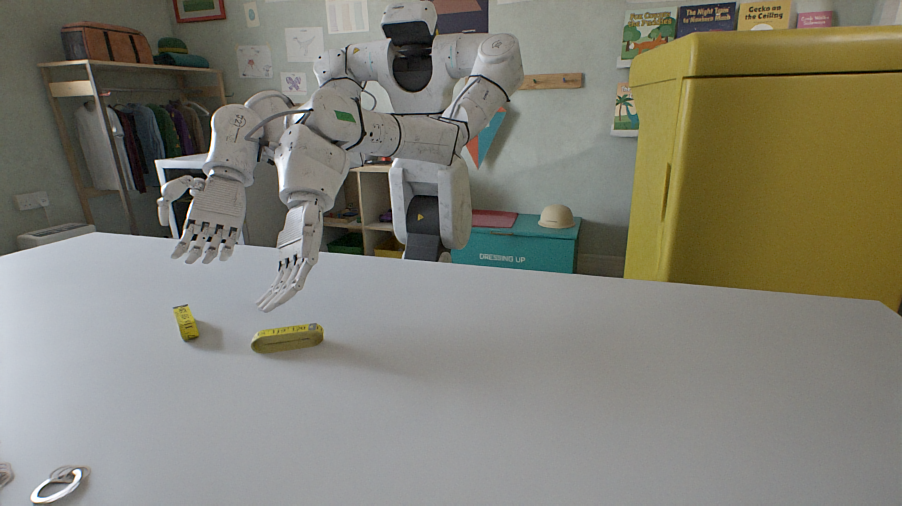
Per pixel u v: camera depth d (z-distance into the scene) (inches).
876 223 57.63
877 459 15.41
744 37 53.00
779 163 56.47
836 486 14.39
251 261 36.90
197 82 130.60
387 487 14.75
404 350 22.97
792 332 23.81
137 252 39.97
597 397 18.98
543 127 102.71
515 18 97.46
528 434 16.96
